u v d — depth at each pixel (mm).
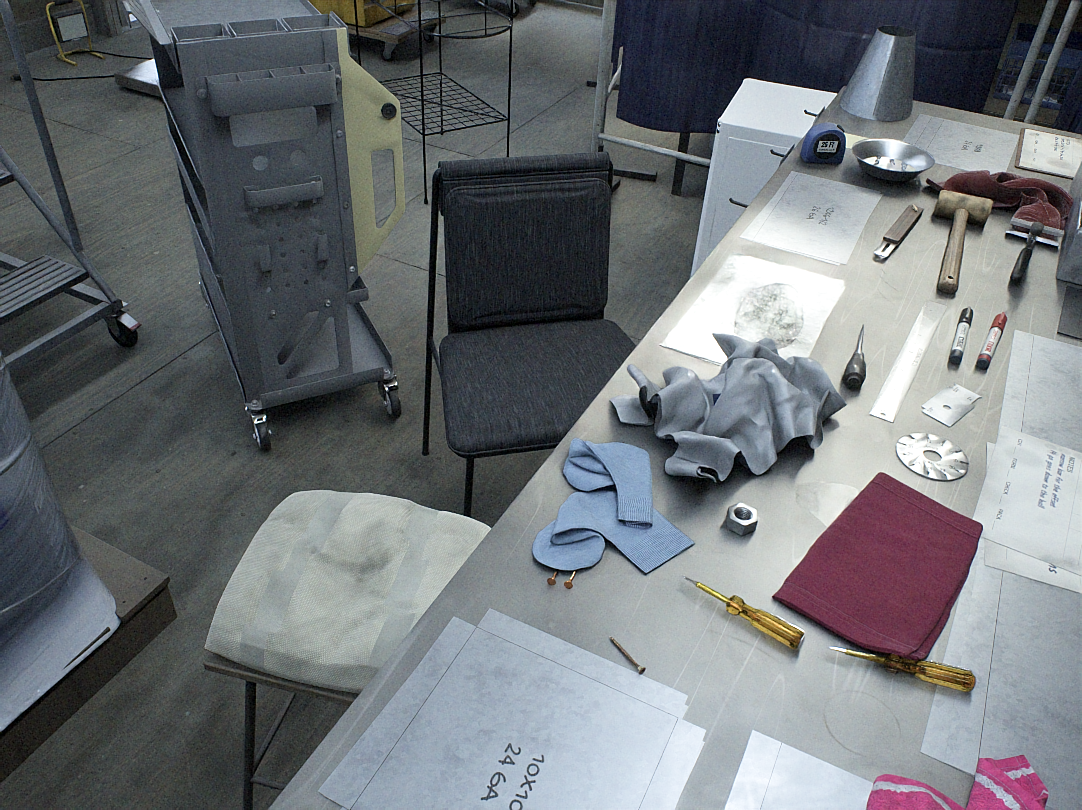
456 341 1996
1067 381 1217
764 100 2669
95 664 1793
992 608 908
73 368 2642
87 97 4235
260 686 1853
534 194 1918
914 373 1216
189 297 2959
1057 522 1006
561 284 2020
